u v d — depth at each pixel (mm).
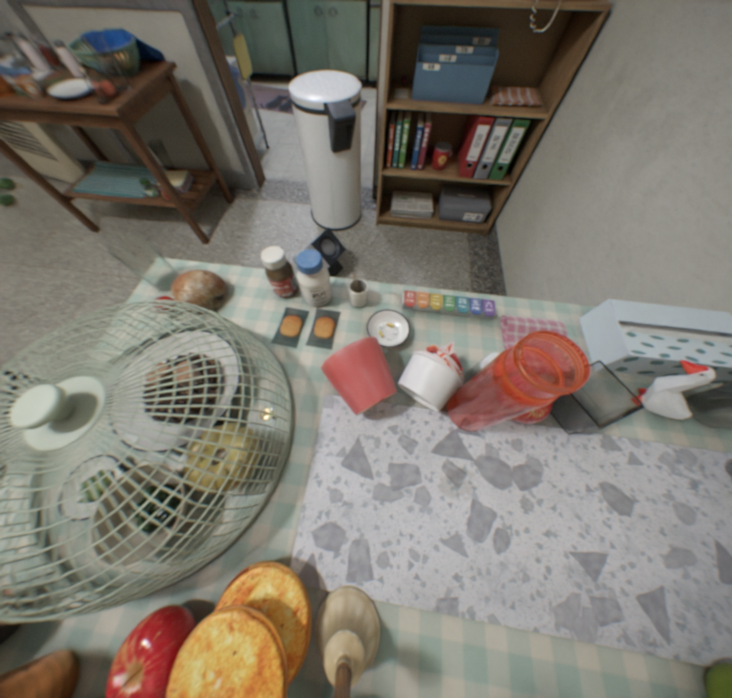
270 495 380
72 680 289
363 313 529
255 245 1665
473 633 313
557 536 354
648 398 423
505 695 290
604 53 878
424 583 332
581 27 961
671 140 623
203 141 1518
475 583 332
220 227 1745
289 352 488
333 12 2297
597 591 328
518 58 1158
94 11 1214
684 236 570
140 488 246
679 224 583
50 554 344
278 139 2273
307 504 372
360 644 271
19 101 1048
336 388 395
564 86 1027
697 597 325
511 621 316
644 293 641
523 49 1133
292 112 2498
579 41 963
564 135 1039
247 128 1678
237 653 251
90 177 1601
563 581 333
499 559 343
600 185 823
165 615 284
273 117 2460
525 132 1296
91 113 1036
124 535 338
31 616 233
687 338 422
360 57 2536
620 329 430
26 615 229
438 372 375
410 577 335
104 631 314
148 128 1649
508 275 1359
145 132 1674
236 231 1726
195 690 241
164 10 1179
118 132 1699
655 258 625
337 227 1704
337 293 553
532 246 1167
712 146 540
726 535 355
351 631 277
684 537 354
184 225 1755
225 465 328
